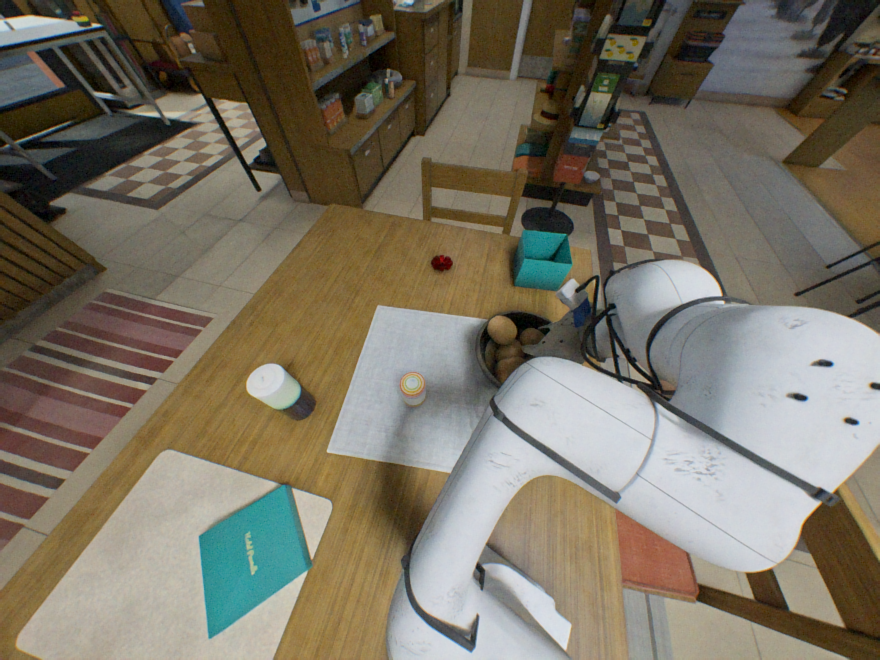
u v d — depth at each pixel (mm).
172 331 1516
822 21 3108
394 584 407
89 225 2014
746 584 986
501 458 176
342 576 410
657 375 254
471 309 701
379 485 477
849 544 425
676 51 3472
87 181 2329
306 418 538
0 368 1380
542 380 183
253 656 363
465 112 3398
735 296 1766
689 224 2191
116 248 1885
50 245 1500
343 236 852
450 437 524
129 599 391
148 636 372
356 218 905
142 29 3307
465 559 181
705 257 1972
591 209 2282
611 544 439
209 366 596
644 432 160
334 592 401
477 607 203
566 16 3614
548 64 4013
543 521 454
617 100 1424
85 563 411
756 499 139
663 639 900
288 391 453
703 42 3160
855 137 3194
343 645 372
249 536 410
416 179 2486
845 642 412
